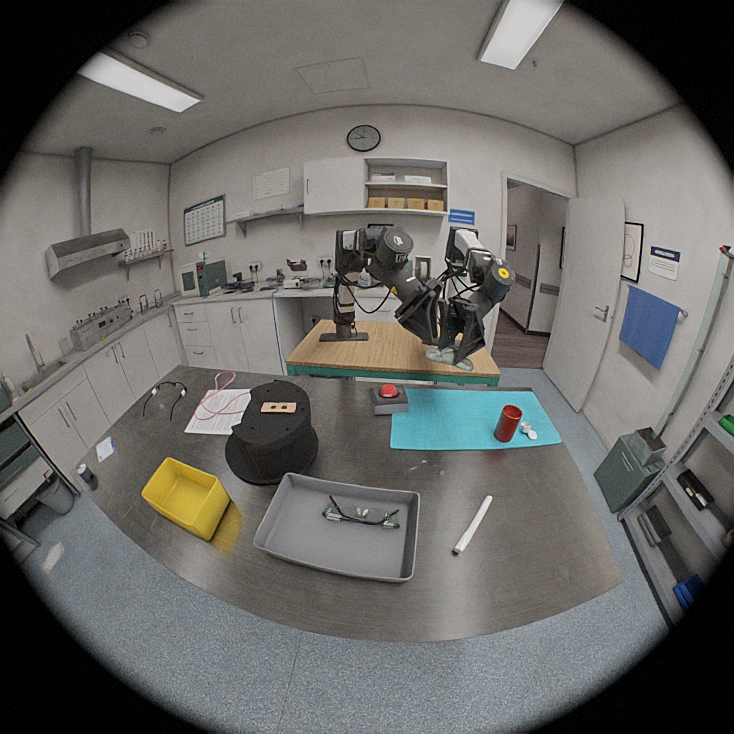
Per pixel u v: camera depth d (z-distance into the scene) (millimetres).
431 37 498
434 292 457
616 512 817
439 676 342
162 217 2044
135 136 831
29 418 443
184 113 908
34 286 578
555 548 263
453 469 485
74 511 601
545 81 577
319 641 530
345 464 508
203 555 269
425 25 406
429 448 541
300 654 451
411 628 195
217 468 463
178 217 2158
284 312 2126
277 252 2330
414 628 194
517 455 495
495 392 723
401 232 430
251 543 319
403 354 917
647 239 818
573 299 1917
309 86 1090
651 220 715
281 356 2159
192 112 950
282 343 2133
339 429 607
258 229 2224
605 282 1382
